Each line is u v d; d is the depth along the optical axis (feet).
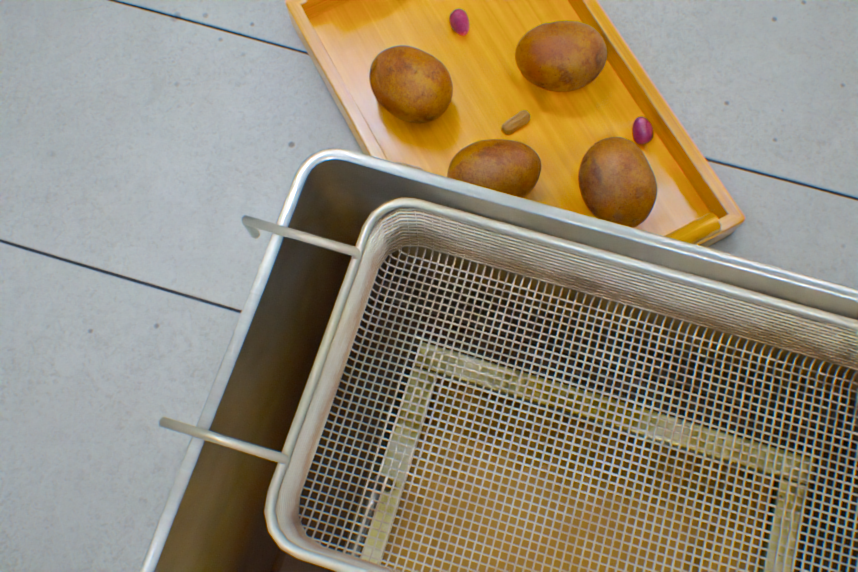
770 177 2.755
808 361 1.530
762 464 1.898
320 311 1.622
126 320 2.621
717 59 2.882
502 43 2.875
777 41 2.901
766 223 2.703
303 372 1.631
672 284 1.256
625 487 1.356
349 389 2.033
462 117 2.793
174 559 1.172
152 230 2.710
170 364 2.579
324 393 1.284
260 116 2.830
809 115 2.816
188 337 2.604
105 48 2.910
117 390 2.556
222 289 2.650
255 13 2.948
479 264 1.566
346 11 2.916
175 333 2.608
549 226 1.278
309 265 1.434
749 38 2.905
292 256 1.312
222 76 2.875
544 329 1.882
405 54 2.610
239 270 2.668
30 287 2.655
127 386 2.560
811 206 2.720
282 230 1.222
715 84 2.853
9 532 2.436
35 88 2.866
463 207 1.310
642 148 2.754
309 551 1.114
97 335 2.608
